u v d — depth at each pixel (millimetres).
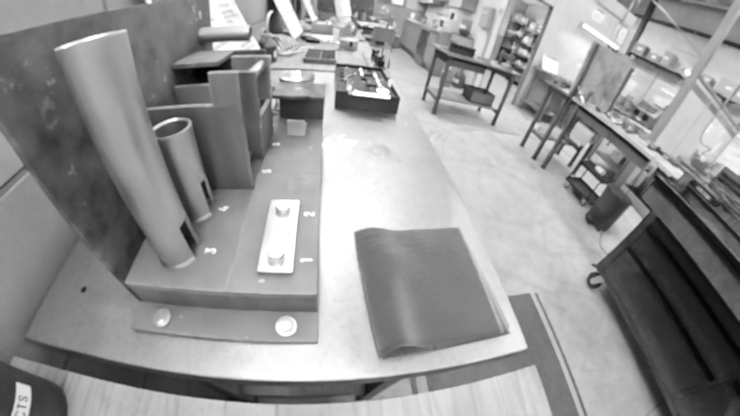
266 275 216
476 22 3804
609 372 1038
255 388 695
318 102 415
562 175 2671
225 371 189
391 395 931
